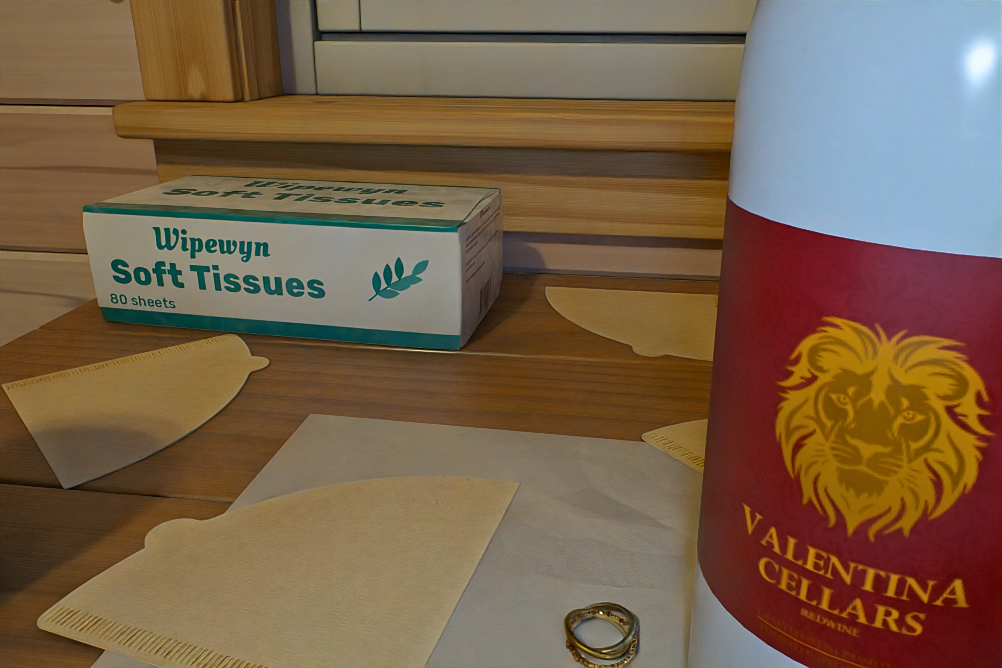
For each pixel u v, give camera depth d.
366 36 0.633
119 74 0.587
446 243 0.413
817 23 0.125
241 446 0.335
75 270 0.653
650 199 0.554
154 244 0.449
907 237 0.121
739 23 0.584
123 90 0.591
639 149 0.514
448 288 0.422
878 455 0.135
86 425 0.350
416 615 0.236
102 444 0.334
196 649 0.222
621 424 0.356
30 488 0.303
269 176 0.586
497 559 0.263
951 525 0.134
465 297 0.432
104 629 0.229
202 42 0.554
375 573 0.254
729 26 0.586
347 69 0.627
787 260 0.137
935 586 0.139
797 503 0.148
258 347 0.440
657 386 0.394
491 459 0.324
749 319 0.150
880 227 0.123
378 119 0.528
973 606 0.140
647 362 0.425
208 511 0.290
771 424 0.149
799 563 0.151
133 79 0.587
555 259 0.594
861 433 0.135
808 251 0.133
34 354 0.429
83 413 0.361
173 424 0.351
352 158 0.572
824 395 0.138
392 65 0.621
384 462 0.321
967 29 0.109
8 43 0.590
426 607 0.239
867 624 0.147
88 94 0.596
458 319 0.428
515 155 0.556
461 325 0.430
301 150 0.575
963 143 0.113
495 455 0.327
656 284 0.554
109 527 0.280
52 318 0.673
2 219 0.645
